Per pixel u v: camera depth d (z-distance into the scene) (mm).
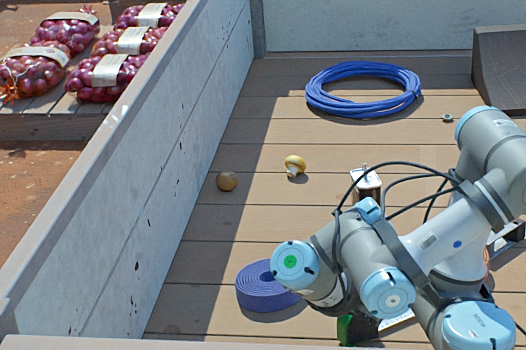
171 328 1427
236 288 1468
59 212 1047
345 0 2428
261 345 803
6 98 3900
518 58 2135
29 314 968
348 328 1325
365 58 2452
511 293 1453
